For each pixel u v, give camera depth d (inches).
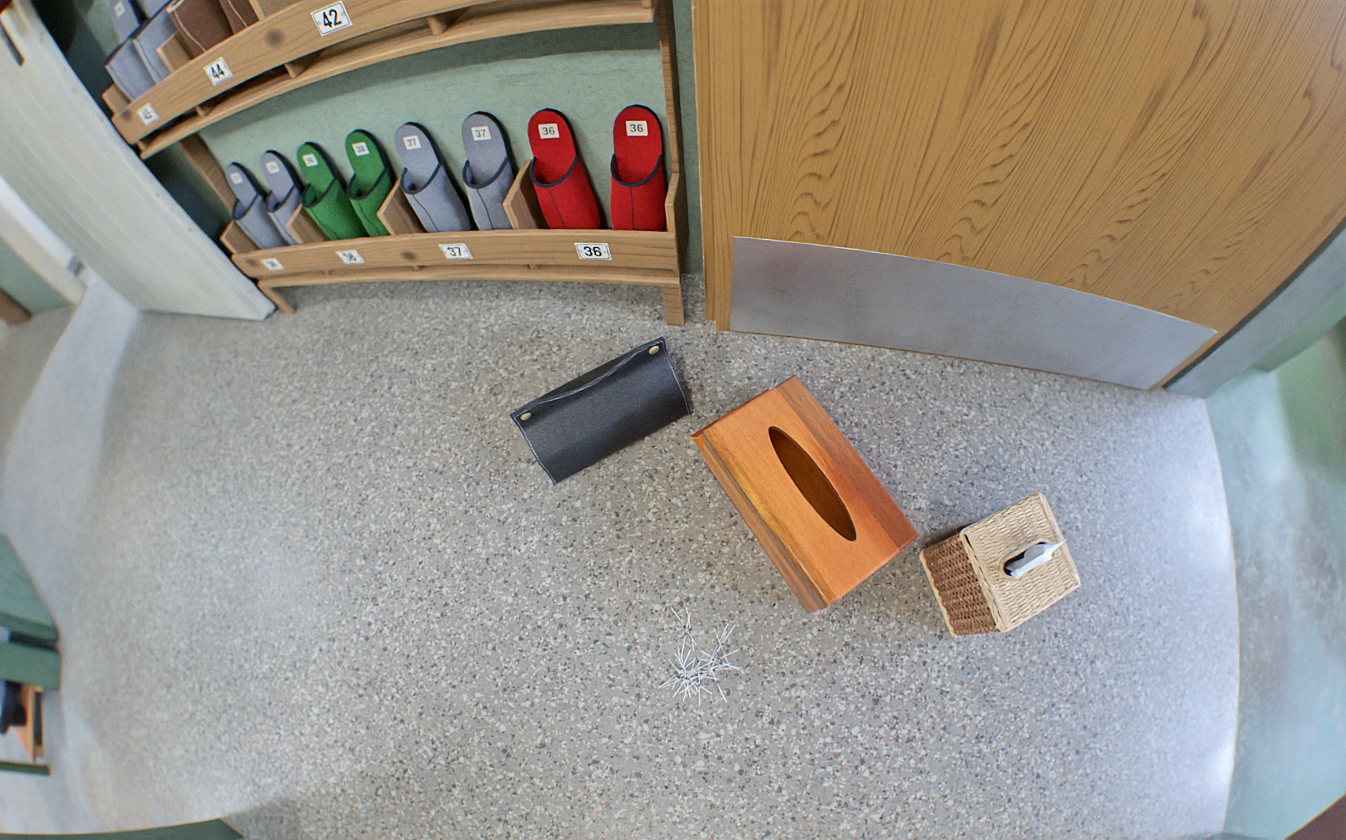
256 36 13.99
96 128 15.11
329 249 29.50
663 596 27.70
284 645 26.61
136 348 39.70
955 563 23.79
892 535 23.36
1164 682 22.54
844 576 22.74
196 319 39.89
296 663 26.14
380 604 27.85
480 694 25.67
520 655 26.58
